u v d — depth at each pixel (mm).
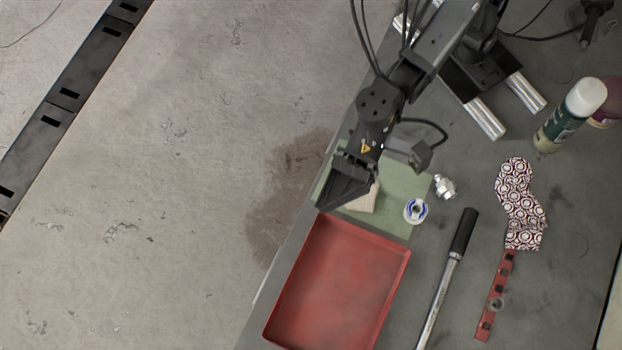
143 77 2376
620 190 1264
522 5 1449
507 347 1148
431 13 1444
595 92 1082
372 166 914
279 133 2270
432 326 1142
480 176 1282
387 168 1293
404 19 938
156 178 2211
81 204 2179
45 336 2003
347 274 1205
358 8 2481
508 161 1292
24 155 2259
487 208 1255
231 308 2027
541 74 1375
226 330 2000
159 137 2275
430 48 941
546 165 1289
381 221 1248
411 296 1189
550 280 1195
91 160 2245
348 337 1158
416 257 1219
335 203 993
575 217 1244
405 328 1166
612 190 1264
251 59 2397
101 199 2185
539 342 1150
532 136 1316
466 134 1320
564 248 1219
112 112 2320
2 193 2302
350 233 1237
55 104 2345
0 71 2403
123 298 2047
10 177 2226
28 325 2018
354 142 946
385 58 1398
